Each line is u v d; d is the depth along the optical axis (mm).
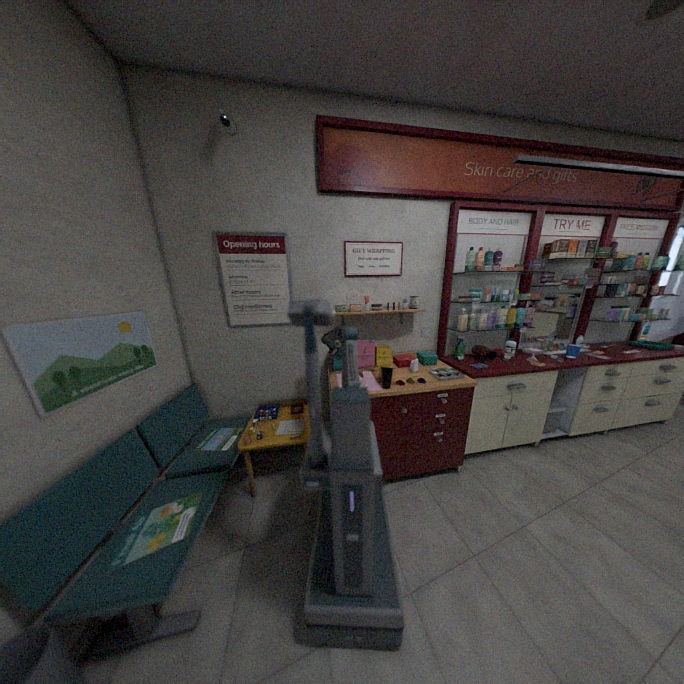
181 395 1328
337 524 671
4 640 596
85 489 767
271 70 1108
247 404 1625
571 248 1549
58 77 797
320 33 954
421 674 720
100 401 885
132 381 1039
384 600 752
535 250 1669
